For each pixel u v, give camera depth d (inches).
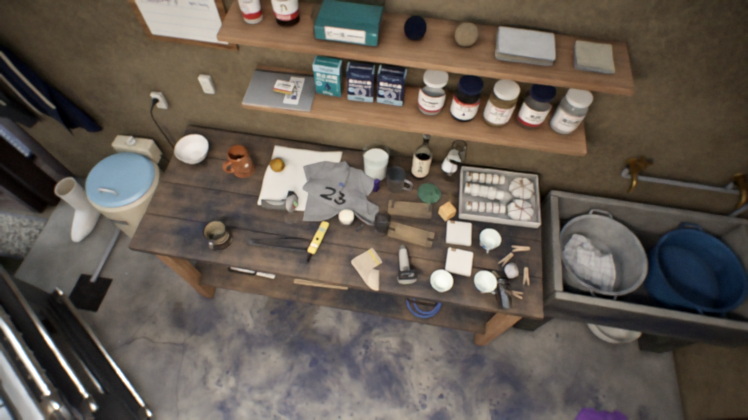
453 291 65.50
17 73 68.85
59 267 99.25
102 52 68.54
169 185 74.08
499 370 89.54
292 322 93.84
